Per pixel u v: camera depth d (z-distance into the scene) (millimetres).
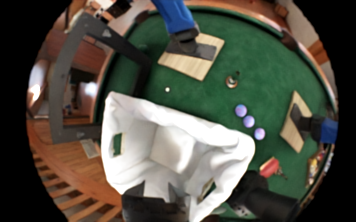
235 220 198
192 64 287
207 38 270
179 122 95
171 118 97
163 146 315
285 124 189
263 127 232
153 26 369
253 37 226
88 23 57
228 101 270
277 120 212
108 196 598
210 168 150
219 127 90
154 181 218
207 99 290
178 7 82
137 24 403
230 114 268
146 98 357
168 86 329
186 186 233
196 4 248
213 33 278
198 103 298
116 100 143
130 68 394
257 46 226
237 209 90
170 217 60
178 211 66
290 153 175
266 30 184
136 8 1684
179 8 84
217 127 90
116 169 169
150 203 67
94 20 65
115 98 133
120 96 130
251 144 77
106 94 459
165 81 333
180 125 95
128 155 214
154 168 273
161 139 315
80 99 2543
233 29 251
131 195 72
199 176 208
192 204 122
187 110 308
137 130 235
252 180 121
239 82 258
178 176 267
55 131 65
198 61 281
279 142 204
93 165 880
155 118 114
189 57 290
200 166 240
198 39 280
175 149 306
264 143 227
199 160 265
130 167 225
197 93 299
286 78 190
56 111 68
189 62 290
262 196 68
